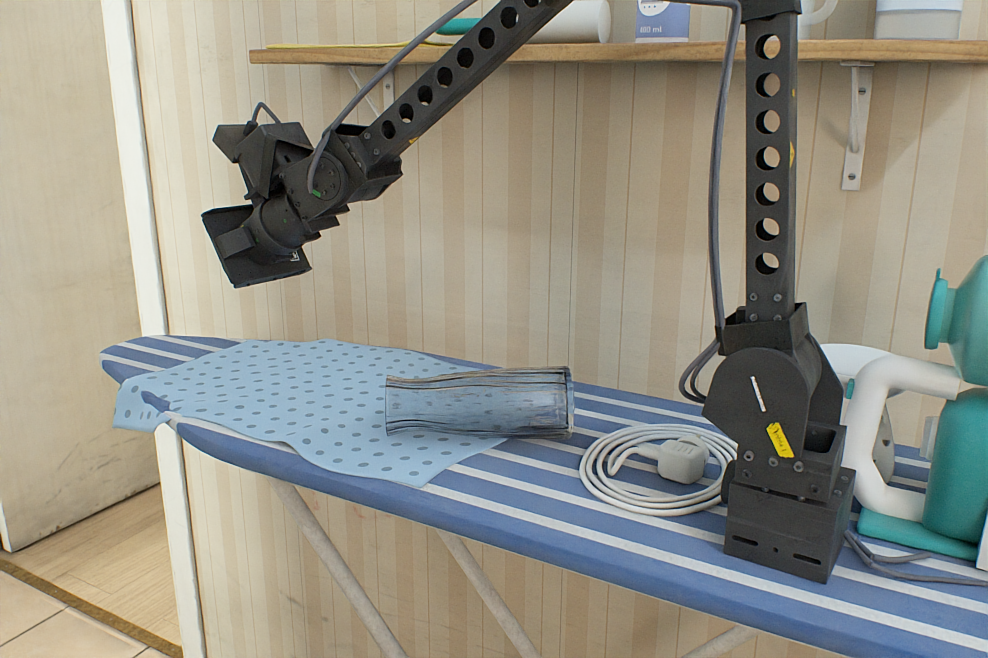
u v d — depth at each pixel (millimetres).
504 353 1196
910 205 885
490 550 1305
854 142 881
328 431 934
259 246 909
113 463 2518
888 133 878
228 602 1691
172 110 1410
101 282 2389
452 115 1139
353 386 1078
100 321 2406
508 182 1122
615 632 1224
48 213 2223
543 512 771
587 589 1229
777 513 669
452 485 821
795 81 625
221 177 1392
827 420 706
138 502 2567
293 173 839
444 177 1171
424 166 1183
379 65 1138
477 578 1142
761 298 657
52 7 2140
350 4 1176
